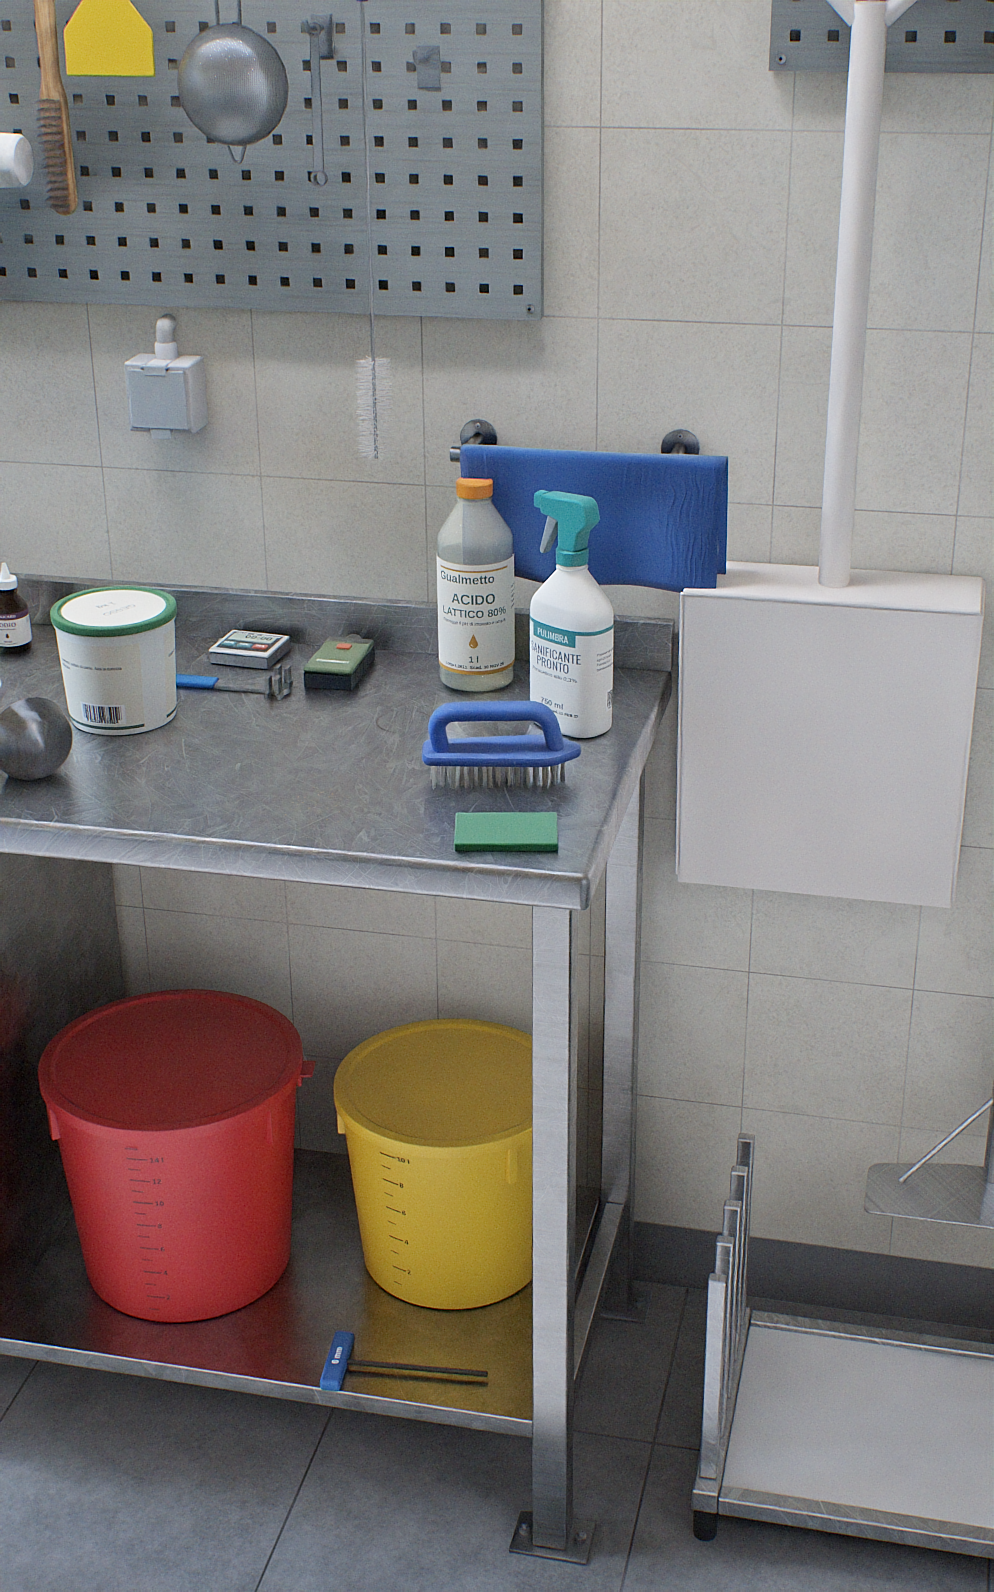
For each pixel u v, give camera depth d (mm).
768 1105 2622
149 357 2366
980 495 2230
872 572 2278
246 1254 2438
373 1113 2398
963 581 2250
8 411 2459
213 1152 2337
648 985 2588
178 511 2462
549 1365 2239
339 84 2184
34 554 2533
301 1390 2353
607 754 2172
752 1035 2584
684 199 2171
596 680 2180
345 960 2679
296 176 2237
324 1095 2780
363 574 2441
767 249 2173
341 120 2200
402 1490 2446
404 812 2052
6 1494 2449
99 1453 2508
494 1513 2410
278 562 2460
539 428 2314
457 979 2651
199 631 2499
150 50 2173
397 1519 2404
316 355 2339
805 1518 2306
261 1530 2391
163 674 2231
